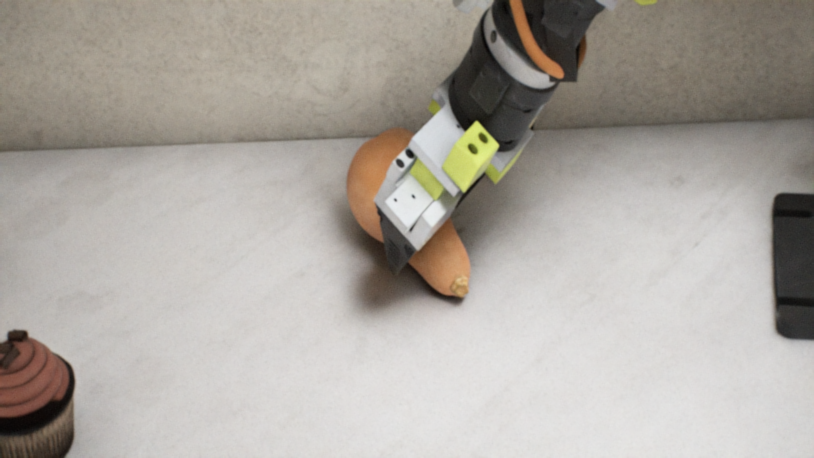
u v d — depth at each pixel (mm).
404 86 1233
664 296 1080
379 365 1049
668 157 1200
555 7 959
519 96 1009
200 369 1059
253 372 1052
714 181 1174
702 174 1181
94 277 1141
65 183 1232
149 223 1185
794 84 1218
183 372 1058
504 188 1186
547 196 1175
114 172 1239
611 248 1123
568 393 1016
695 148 1207
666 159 1199
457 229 1153
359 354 1058
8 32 1228
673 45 1207
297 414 1019
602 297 1084
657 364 1030
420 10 1204
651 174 1186
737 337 1044
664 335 1051
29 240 1180
